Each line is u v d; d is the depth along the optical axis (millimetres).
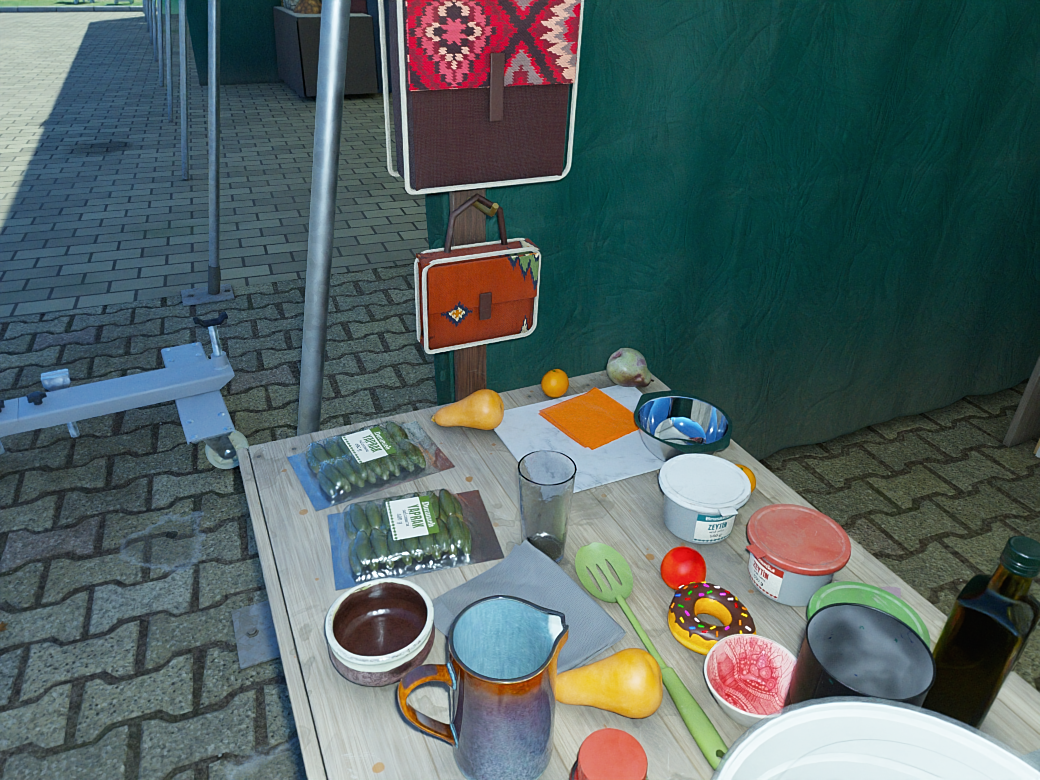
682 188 1612
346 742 755
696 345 1886
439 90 1054
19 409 2043
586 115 1453
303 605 910
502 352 1618
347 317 3067
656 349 1812
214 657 1593
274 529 1028
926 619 912
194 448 2255
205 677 1549
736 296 1859
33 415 2022
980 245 2149
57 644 1618
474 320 1314
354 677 783
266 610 1696
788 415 2178
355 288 3333
